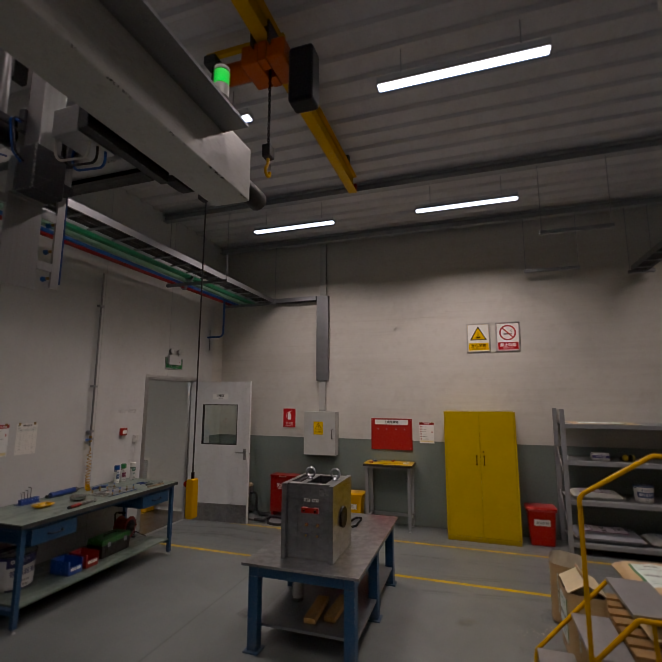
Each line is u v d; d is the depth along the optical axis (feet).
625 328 18.548
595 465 16.640
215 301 24.321
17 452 13.459
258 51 9.304
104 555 14.372
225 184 5.084
